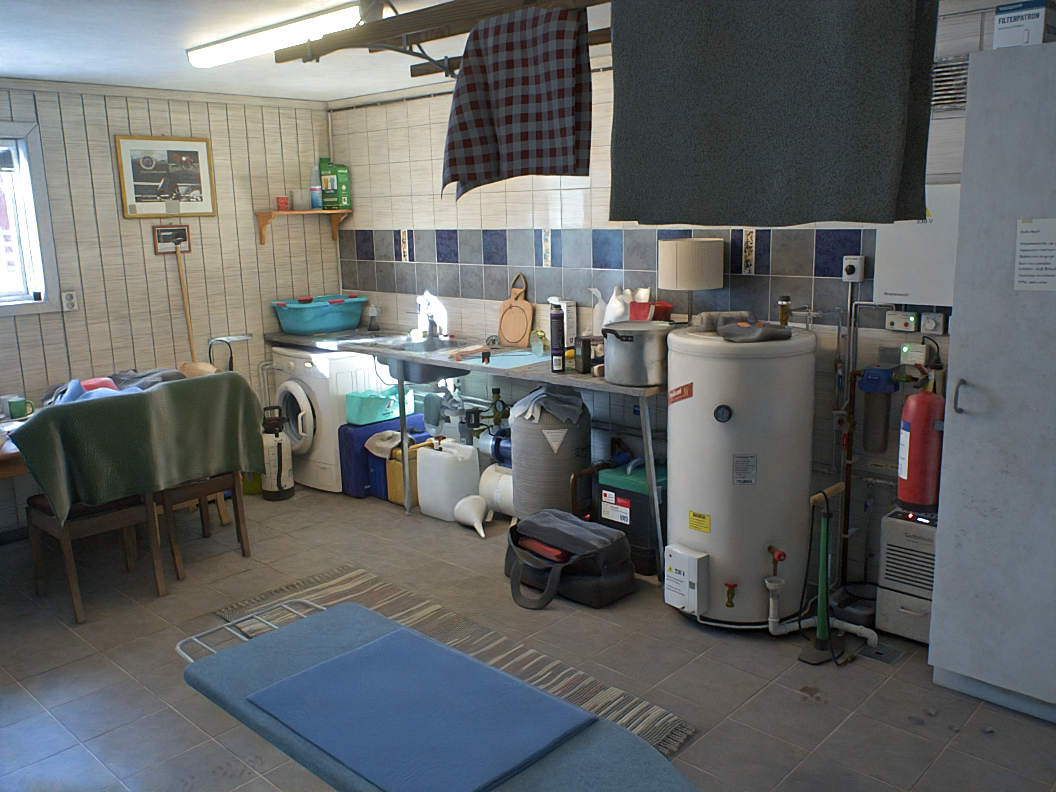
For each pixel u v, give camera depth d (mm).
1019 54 2633
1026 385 2766
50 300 4790
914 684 3189
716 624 3588
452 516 4944
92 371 5010
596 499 4852
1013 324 2763
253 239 5616
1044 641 2852
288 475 5405
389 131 5520
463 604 3925
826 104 1267
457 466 4911
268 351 5785
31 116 4634
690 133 1422
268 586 4166
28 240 4788
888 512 3680
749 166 1370
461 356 4701
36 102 4636
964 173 2787
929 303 3381
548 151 1821
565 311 4648
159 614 3904
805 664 3346
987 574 2938
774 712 3038
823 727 2945
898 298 3457
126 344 5124
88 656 3551
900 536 3414
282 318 5666
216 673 1620
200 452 4191
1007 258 2744
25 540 4842
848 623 3550
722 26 1361
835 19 1237
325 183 5866
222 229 5460
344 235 6007
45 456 3586
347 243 5999
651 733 2925
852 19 1218
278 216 5722
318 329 5656
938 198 3299
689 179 1436
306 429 5365
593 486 4852
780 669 3315
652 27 1438
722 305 4127
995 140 2714
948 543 3008
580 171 1803
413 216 5497
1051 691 2862
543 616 3791
